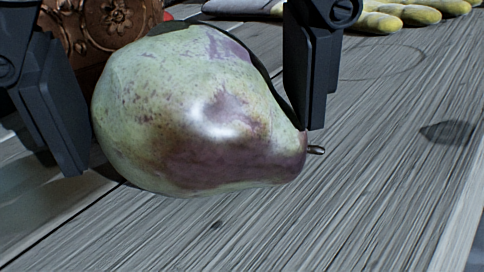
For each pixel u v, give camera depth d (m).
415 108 0.211
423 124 0.195
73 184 0.213
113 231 0.170
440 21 0.338
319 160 0.185
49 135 0.129
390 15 0.331
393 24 0.321
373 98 0.232
